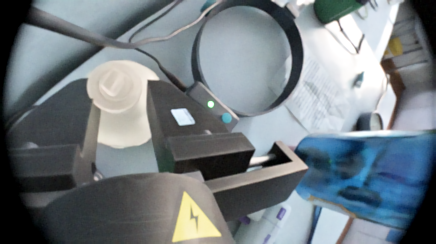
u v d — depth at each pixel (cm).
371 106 41.6
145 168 21.6
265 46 30.4
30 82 19.2
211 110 21.0
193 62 23.5
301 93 32.4
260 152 28.0
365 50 43.3
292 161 8.7
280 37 31.9
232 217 8.1
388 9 100.0
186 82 24.6
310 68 34.0
